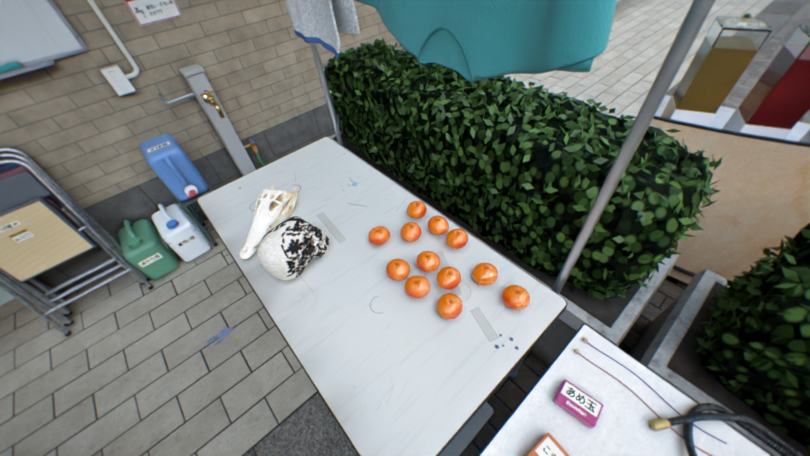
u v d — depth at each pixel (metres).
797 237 0.811
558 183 0.924
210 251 2.024
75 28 1.386
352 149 1.857
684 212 0.817
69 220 1.566
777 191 1.132
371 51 1.535
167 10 1.548
